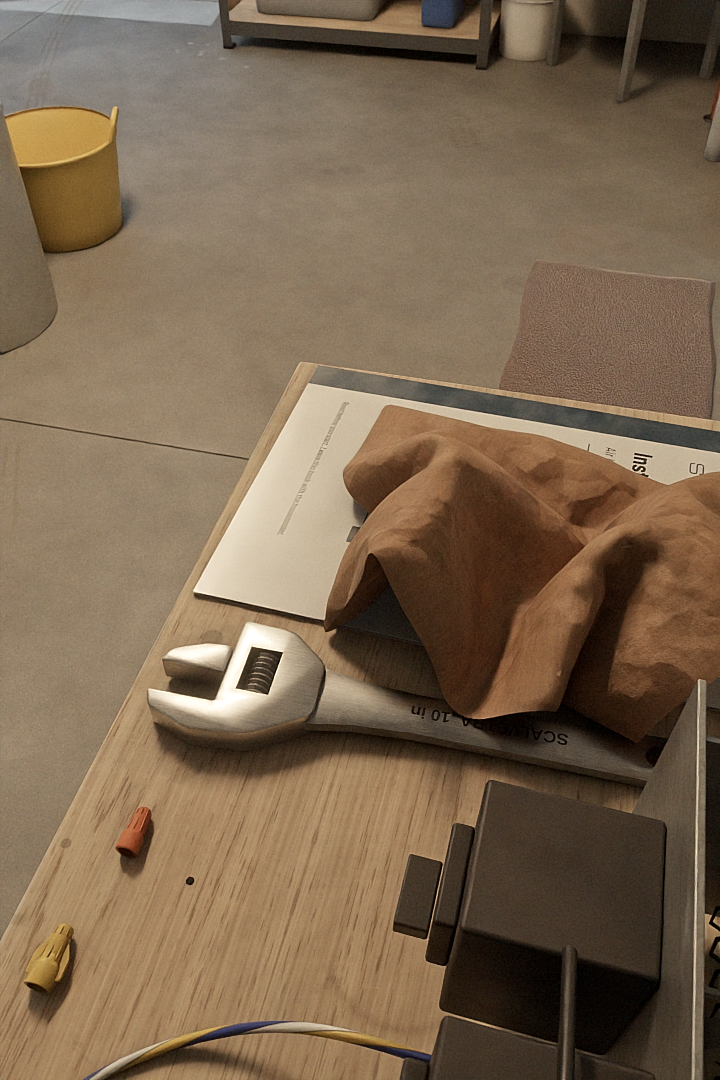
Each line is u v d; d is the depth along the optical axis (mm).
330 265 2412
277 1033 356
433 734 435
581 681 438
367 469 528
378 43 3367
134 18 3761
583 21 3549
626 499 546
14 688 1506
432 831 413
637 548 433
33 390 2055
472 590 467
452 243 2485
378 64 3388
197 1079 346
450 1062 250
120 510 1790
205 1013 362
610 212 2596
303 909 389
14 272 2068
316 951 377
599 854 291
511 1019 316
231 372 2094
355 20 3421
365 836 411
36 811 1356
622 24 3524
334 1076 346
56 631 1586
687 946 247
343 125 3019
